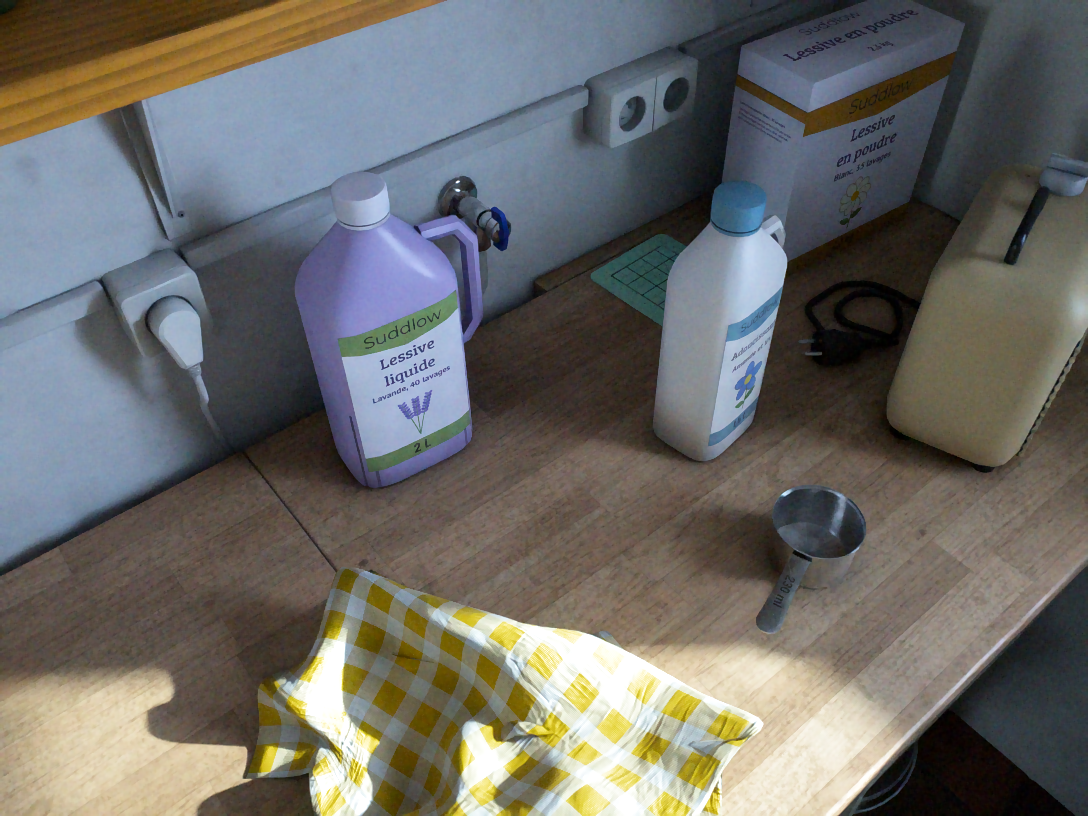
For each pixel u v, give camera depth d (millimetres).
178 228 780
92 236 742
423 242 766
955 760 1620
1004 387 808
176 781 701
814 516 852
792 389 984
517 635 699
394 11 539
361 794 668
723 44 1078
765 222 813
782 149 997
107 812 686
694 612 797
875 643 775
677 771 638
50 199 705
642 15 991
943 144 1167
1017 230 761
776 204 1041
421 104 874
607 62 998
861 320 1060
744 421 919
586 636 715
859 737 719
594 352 1028
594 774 636
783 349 1027
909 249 1152
